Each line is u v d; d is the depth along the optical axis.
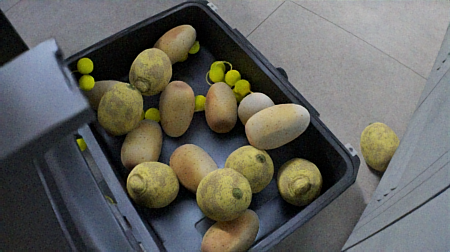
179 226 0.554
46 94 0.140
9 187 0.297
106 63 0.648
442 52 0.627
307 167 0.512
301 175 0.503
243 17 0.815
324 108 0.686
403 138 0.551
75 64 0.602
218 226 0.496
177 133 0.605
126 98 0.547
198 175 0.535
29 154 0.134
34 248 0.272
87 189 0.443
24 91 0.141
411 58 0.767
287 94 0.563
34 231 0.294
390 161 0.545
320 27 0.805
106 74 0.669
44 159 0.449
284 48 0.766
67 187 0.443
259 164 0.508
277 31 0.793
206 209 0.476
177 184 0.536
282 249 0.543
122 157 0.564
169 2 0.840
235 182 0.460
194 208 0.571
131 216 0.458
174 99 0.574
